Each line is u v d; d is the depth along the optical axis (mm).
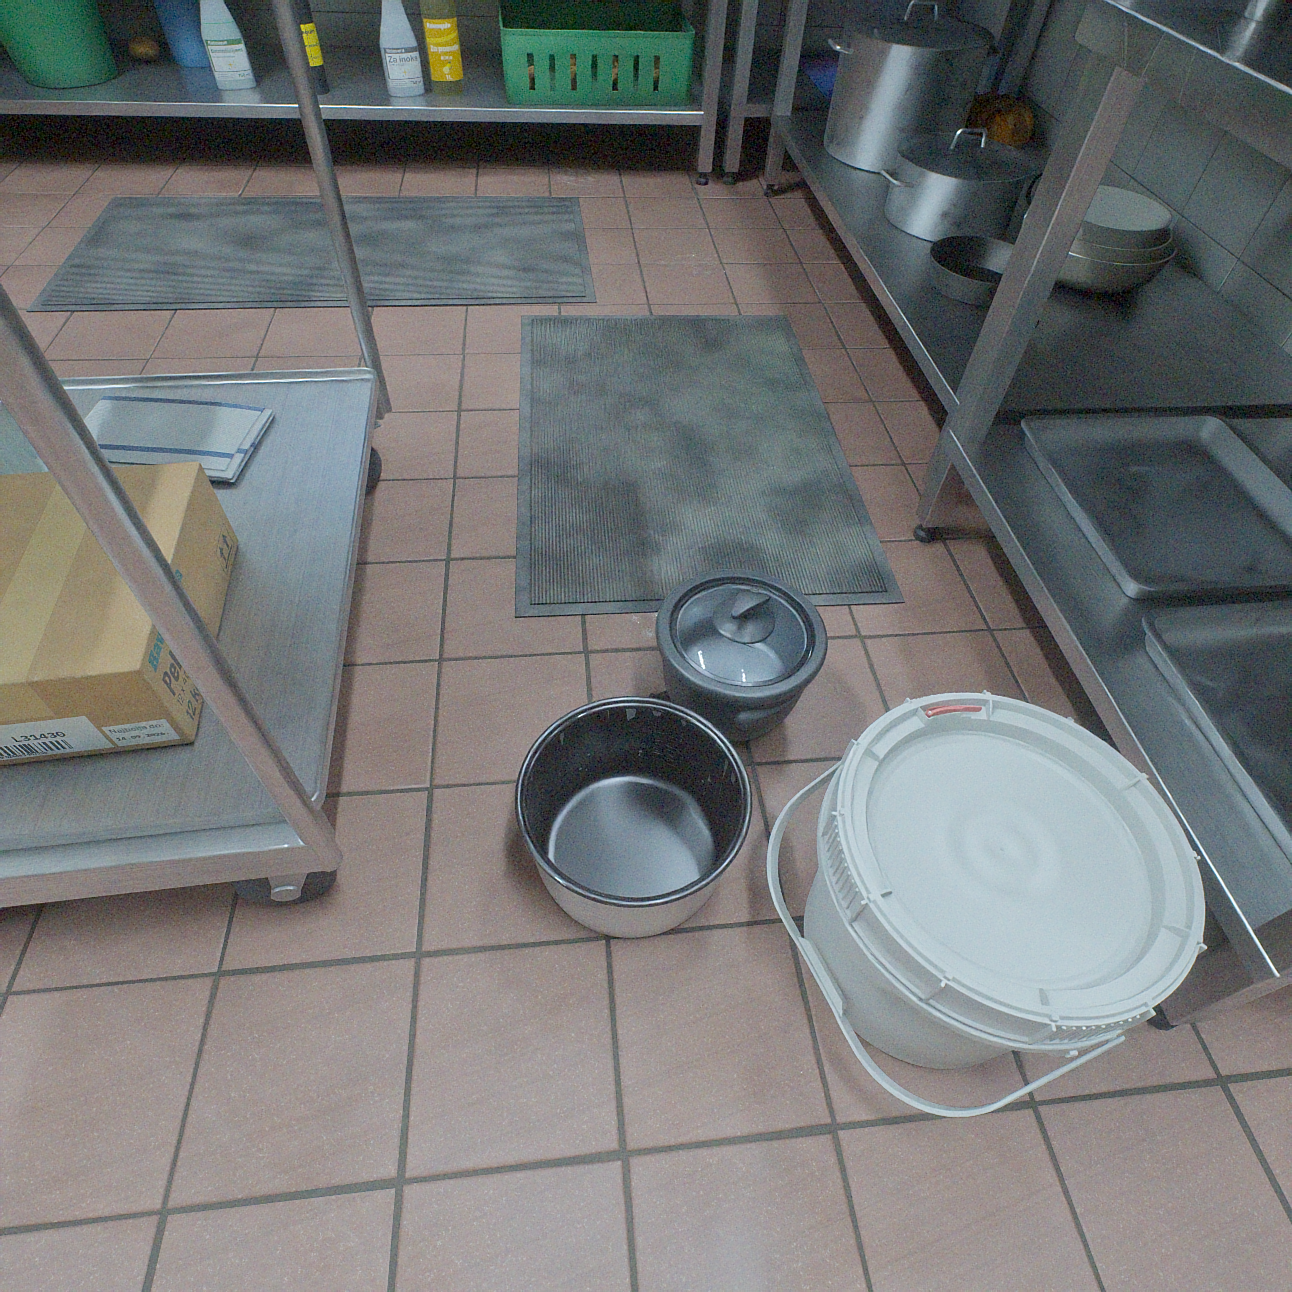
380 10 2298
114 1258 661
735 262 1928
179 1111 730
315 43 1959
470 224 1980
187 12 2042
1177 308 1440
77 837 685
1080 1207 716
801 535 1280
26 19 1851
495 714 1034
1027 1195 720
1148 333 1373
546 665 1091
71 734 708
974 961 614
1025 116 1876
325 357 1567
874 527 1313
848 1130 747
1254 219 1426
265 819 708
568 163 2294
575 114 2059
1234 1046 811
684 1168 721
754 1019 806
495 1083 758
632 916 775
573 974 827
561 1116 743
